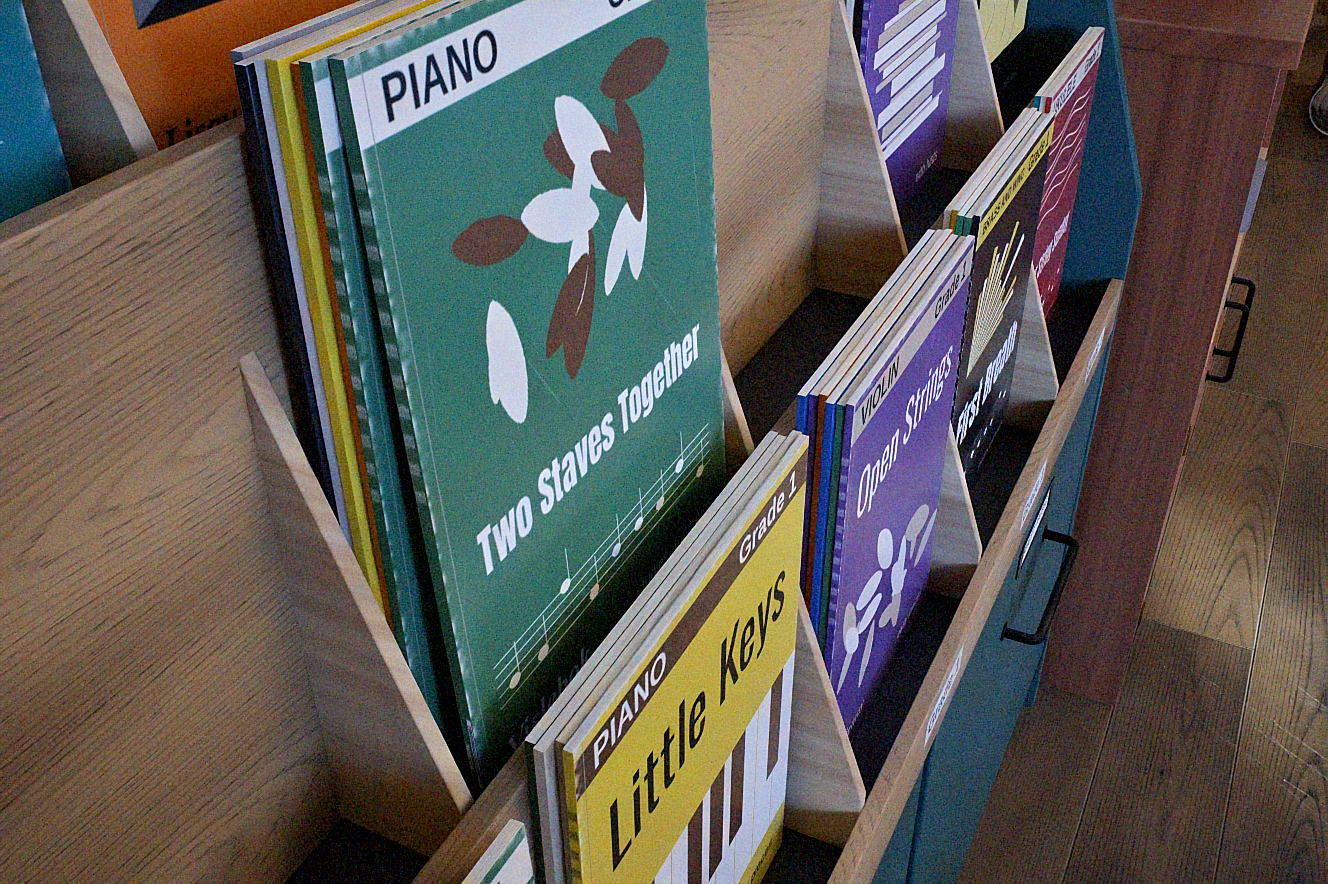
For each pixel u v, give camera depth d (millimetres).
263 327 399
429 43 377
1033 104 1099
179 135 414
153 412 365
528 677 512
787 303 853
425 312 402
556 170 455
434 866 441
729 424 655
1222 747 1636
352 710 464
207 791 429
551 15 432
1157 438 1475
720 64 661
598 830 494
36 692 351
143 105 398
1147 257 1374
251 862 462
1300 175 3255
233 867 453
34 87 355
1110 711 1692
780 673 684
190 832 426
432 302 404
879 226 850
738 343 787
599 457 530
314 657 458
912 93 943
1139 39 1256
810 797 774
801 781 770
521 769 478
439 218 399
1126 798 1569
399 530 439
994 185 886
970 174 1070
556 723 466
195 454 385
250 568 421
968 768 1165
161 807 410
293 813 478
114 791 389
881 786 775
